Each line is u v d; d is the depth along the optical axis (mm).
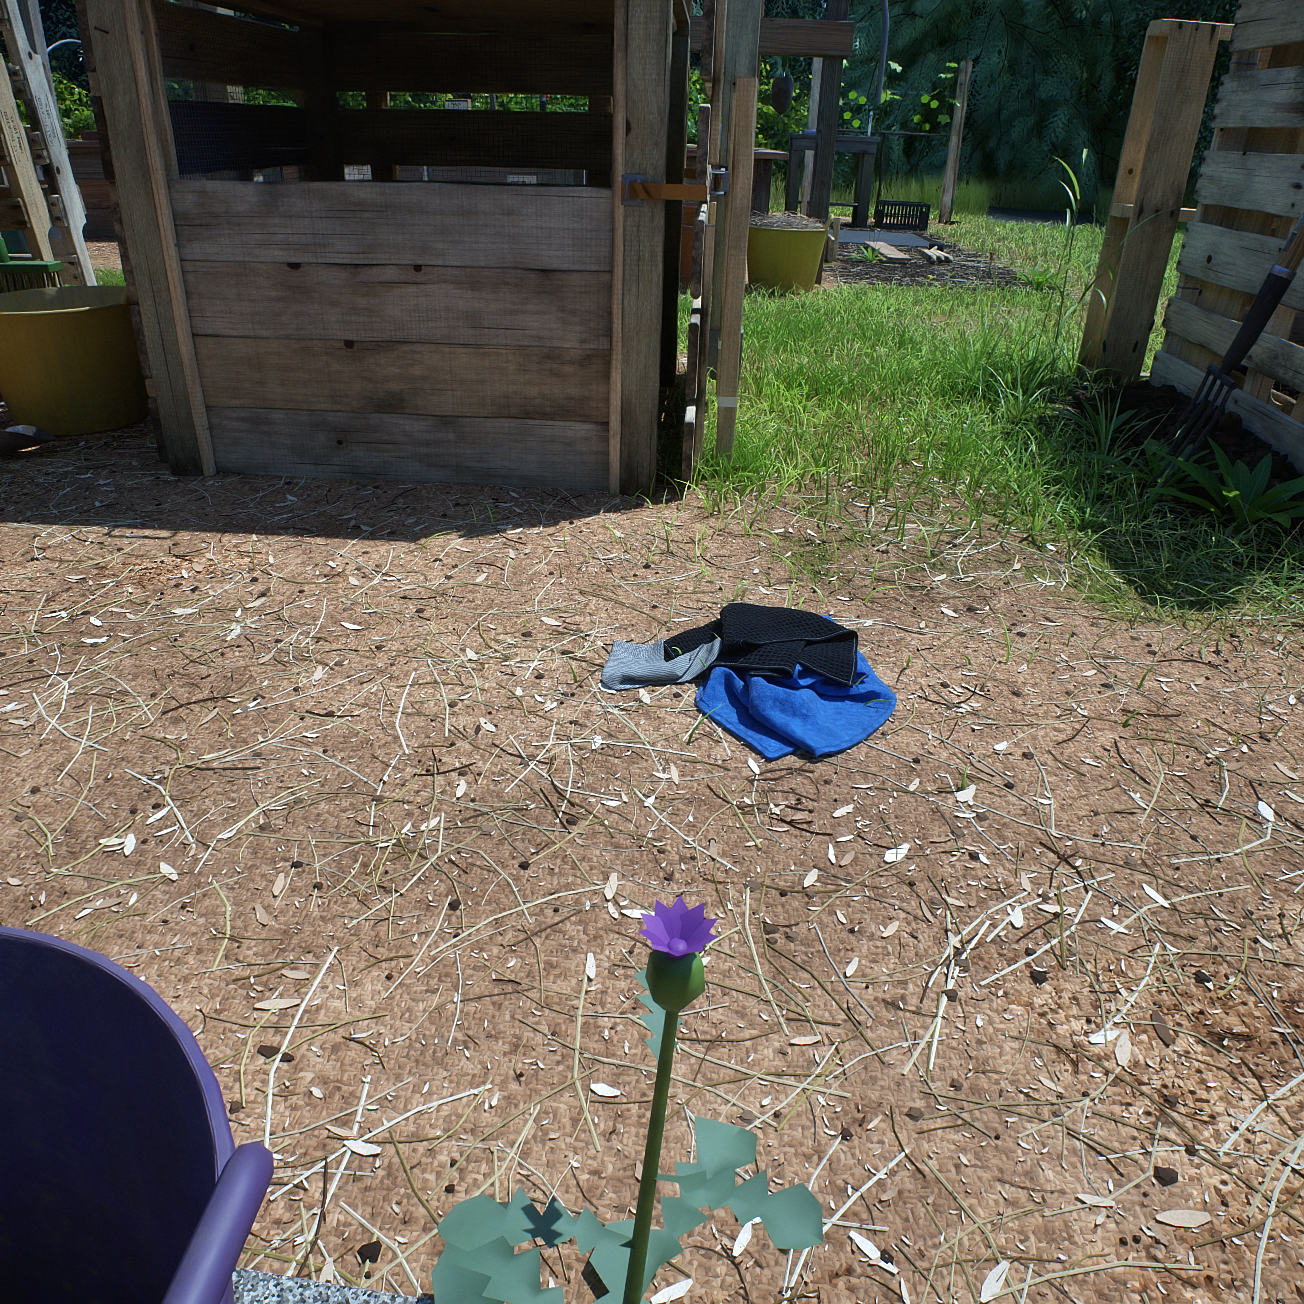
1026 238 7570
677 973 263
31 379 2063
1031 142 12809
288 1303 568
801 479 1934
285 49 2283
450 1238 324
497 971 817
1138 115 2683
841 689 1218
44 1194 512
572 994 798
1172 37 2496
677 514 1743
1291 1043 764
